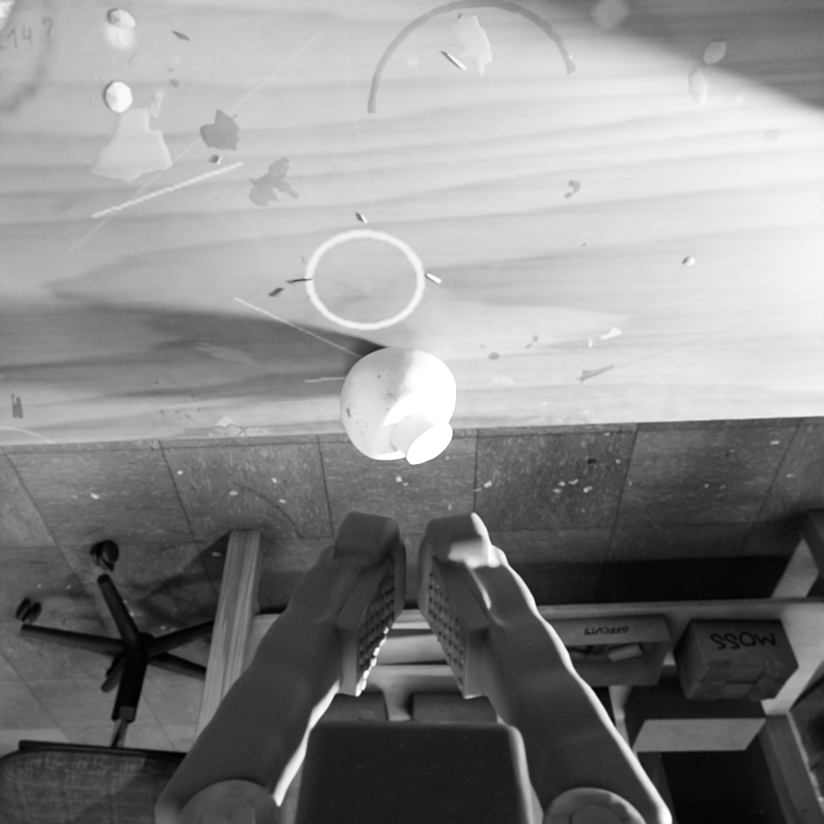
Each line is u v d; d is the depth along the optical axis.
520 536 1.756
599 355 0.327
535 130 0.259
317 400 0.344
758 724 1.787
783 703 1.926
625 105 0.254
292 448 1.548
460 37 0.239
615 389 0.341
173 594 1.903
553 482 1.628
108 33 0.237
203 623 1.840
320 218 0.281
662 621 1.620
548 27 0.237
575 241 0.289
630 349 0.325
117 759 1.492
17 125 0.256
